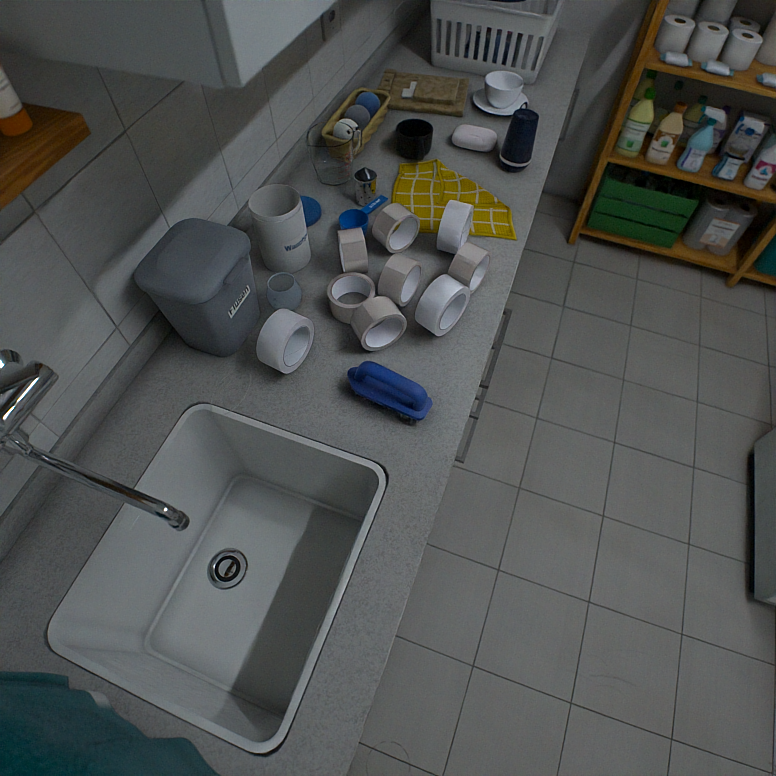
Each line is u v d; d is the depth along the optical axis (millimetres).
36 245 656
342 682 660
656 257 2370
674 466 1797
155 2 393
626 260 2356
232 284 837
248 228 1128
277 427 866
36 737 384
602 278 2290
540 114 1399
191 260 798
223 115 940
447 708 1396
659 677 1434
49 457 657
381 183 1220
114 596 808
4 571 727
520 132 1157
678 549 1637
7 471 717
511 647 1481
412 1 1663
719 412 1918
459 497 1731
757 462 1720
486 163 1269
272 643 929
